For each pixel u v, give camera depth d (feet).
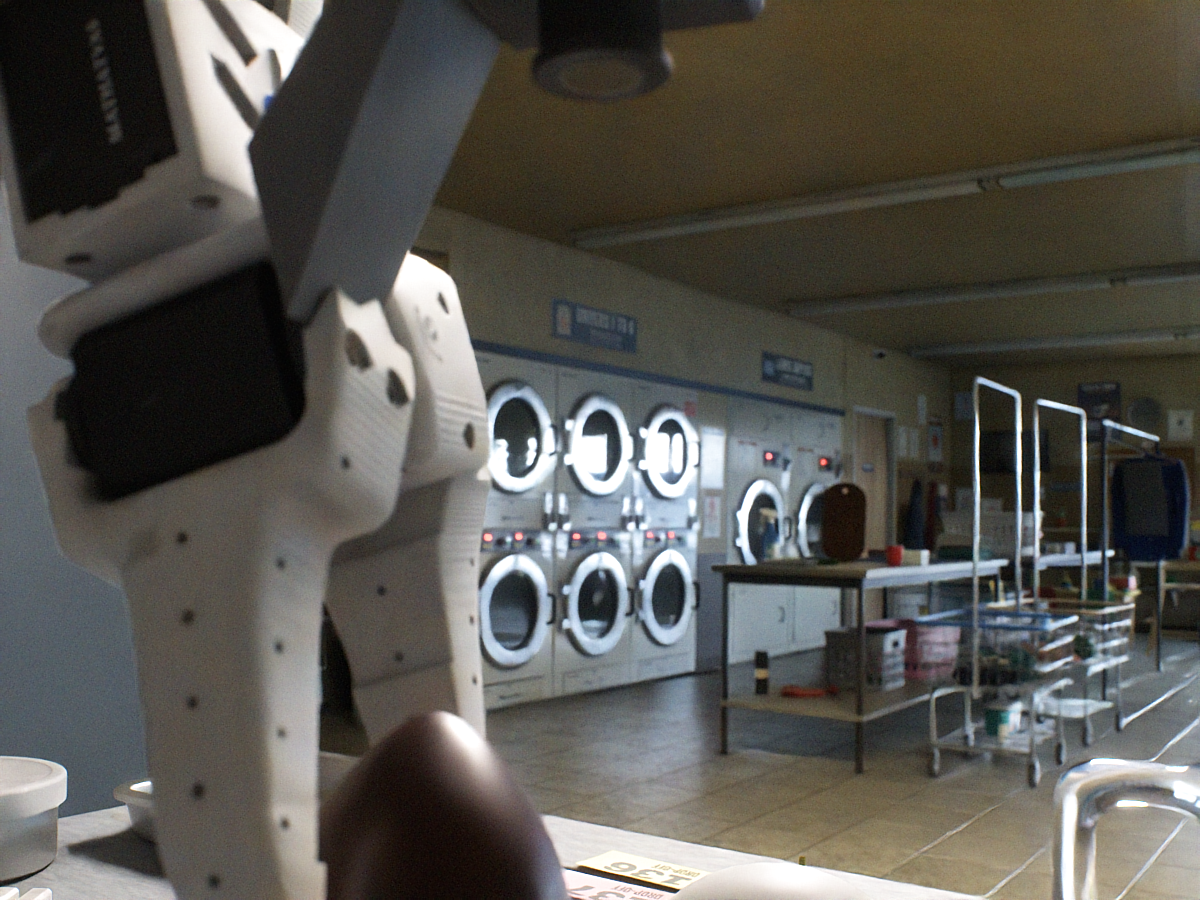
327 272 0.475
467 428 0.600
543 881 0.489
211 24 0.521
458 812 0.485
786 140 16.581
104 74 0.492
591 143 16.852
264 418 0.480
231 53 0.531
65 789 1.712
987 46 13.094
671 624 26.242
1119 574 37.670
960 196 19.286
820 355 32.779
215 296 0.490
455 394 0.579
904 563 18.502
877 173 18.092
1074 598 32.076
